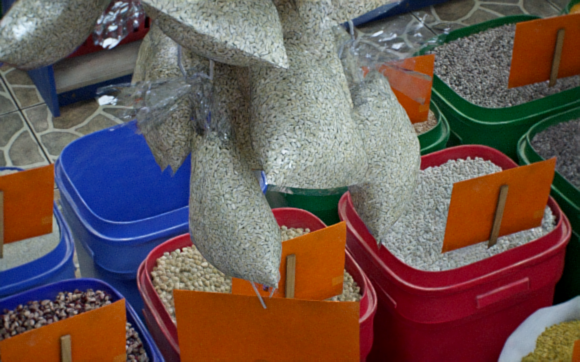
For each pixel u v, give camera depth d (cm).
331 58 78.2
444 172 267.5
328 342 98.9
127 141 284.6
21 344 208.7
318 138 75.0
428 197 263.2
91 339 216.0
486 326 253.4
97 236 257.3
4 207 243.5
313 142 74.8
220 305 98.6
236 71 81.5
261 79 75.7
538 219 250.6
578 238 261.2
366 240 253.7
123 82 443.3
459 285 242.3
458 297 244.5
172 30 68.6
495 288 247.4
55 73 435.3
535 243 247.6
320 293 235.6
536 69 285.5
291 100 75.0
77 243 277.9
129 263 259.8
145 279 246.0
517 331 233.2
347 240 260.6
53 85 426.9
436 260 246.8
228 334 100.0
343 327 97.9
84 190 284.6
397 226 256.3
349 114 77.4
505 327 256.2
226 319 99.2
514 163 266.1
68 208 270.3
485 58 299.1
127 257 258.9
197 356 101.8
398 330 253.8
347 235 259.8
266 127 74.6
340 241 230.7
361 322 235.8
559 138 273.4
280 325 98.7
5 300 239.9
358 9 70.7
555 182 264.7
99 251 260.6
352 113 78.5
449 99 289.5
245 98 82.3
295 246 226.3
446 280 242.6
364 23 472.5
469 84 291.8
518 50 280.7
